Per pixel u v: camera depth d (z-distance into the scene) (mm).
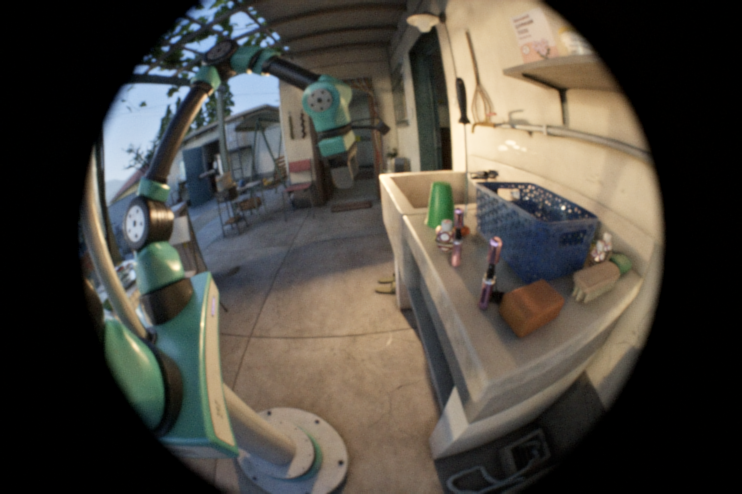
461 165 1417
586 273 252
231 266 2237
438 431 530
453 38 933
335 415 838
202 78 320
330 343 1284
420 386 959
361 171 6827
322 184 3820
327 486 439
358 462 593
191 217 4876
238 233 3165
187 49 1028
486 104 915
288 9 1197
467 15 660
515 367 196
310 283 1877
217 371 281
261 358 1157
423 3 1028
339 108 395
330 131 428
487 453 515
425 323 943
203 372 228
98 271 137
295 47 2299
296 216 3528
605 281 220
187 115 344
